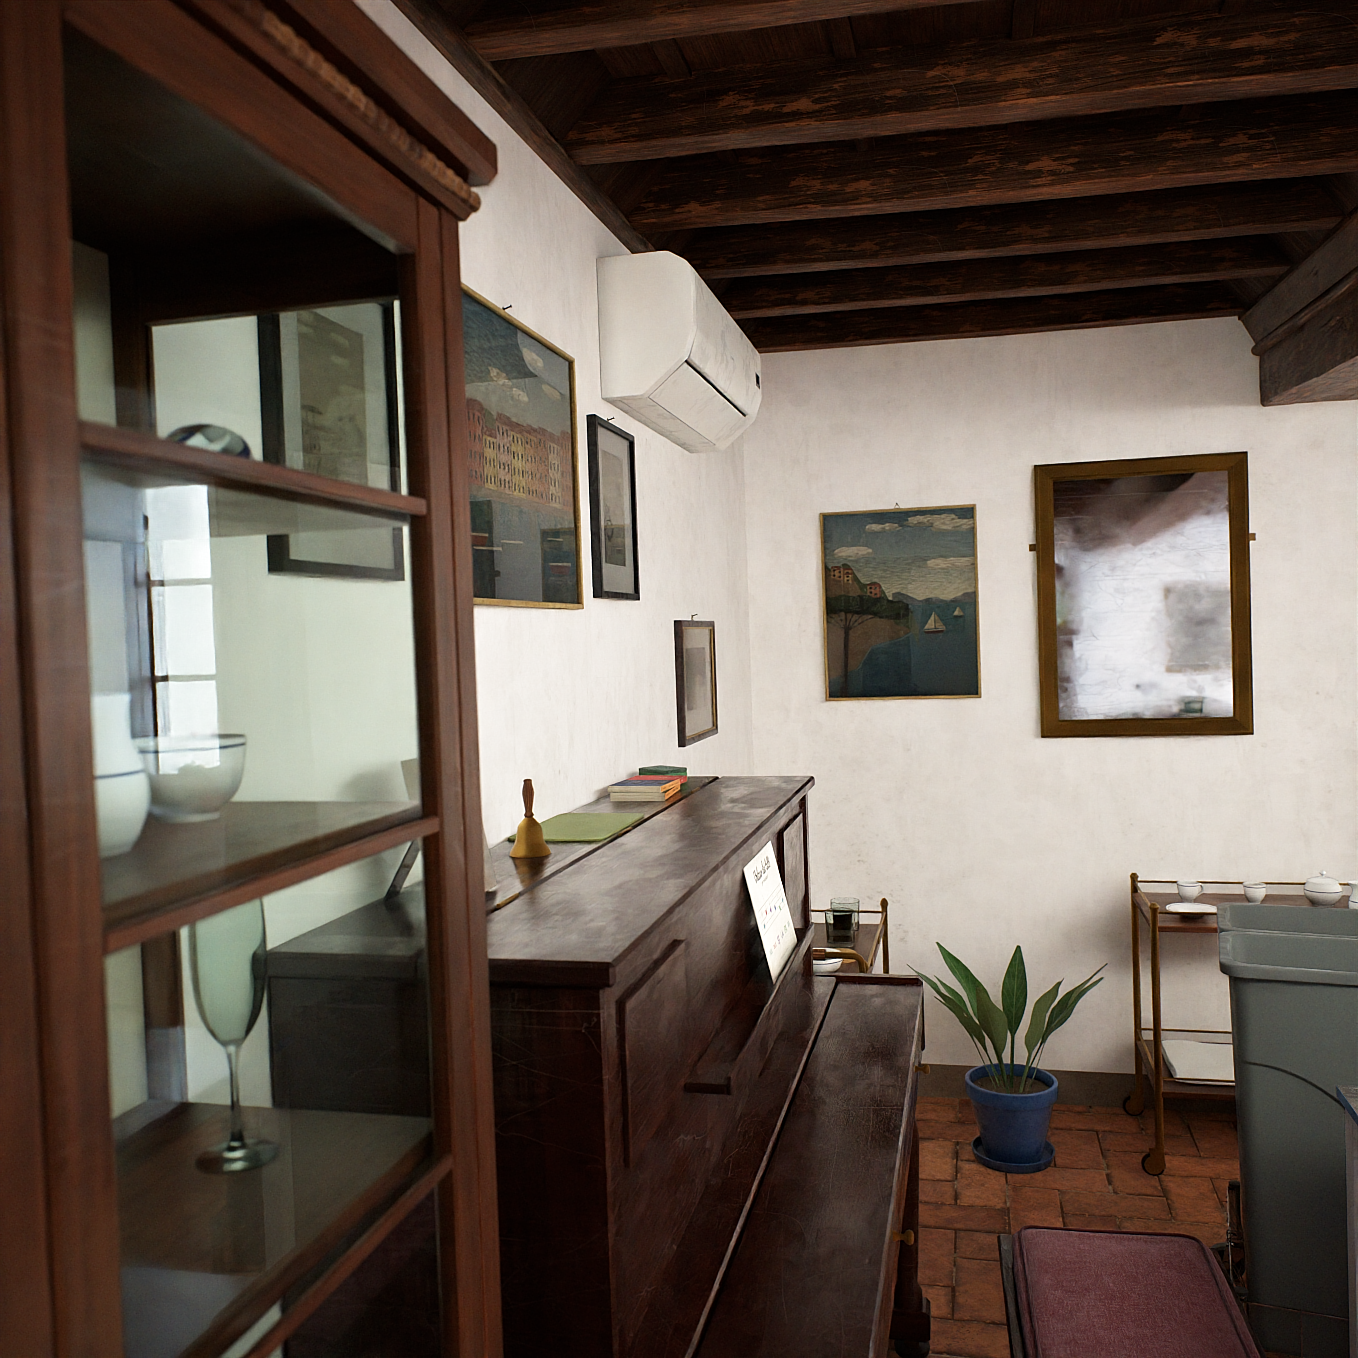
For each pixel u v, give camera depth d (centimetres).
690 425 280.8
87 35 56.7
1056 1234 201.0
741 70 208.9
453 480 94.6
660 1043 136.1
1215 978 370.4
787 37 199.2
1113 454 372.1
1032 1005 383.6
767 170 250.6
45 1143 52.2
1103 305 364.0
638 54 205.3
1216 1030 370.9
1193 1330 172.1
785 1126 180.5
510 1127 118.3
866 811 394.0
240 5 65.4
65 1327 52.6
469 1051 94.6
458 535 95.2
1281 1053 226.3
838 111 205.1
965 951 388.0
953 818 387.4
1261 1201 230.0
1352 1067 221.3
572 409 222.8
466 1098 93.8
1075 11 191.4
